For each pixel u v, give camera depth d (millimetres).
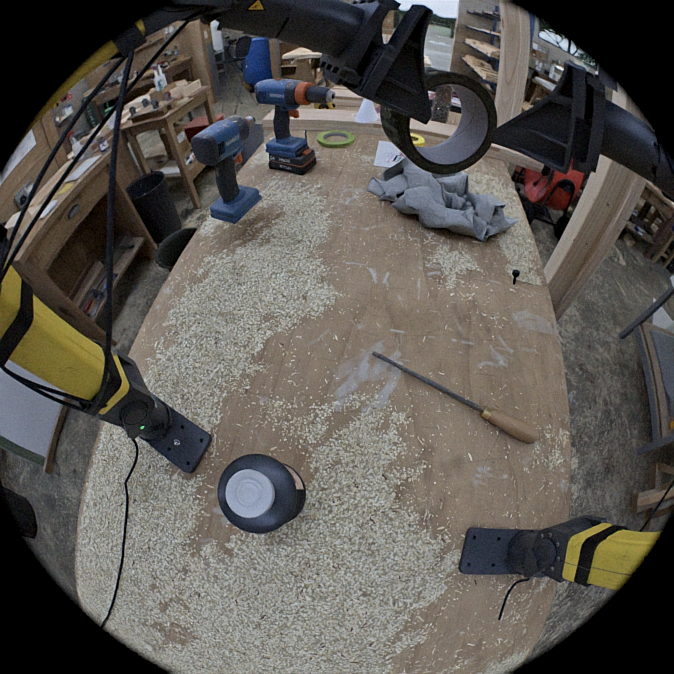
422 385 453
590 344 1478
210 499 366
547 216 1998
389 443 411
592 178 349
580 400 1310
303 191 689
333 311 517
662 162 94
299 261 571
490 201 573
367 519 355
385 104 195
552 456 388
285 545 339
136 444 359
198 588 297
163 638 235
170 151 1853
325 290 536
